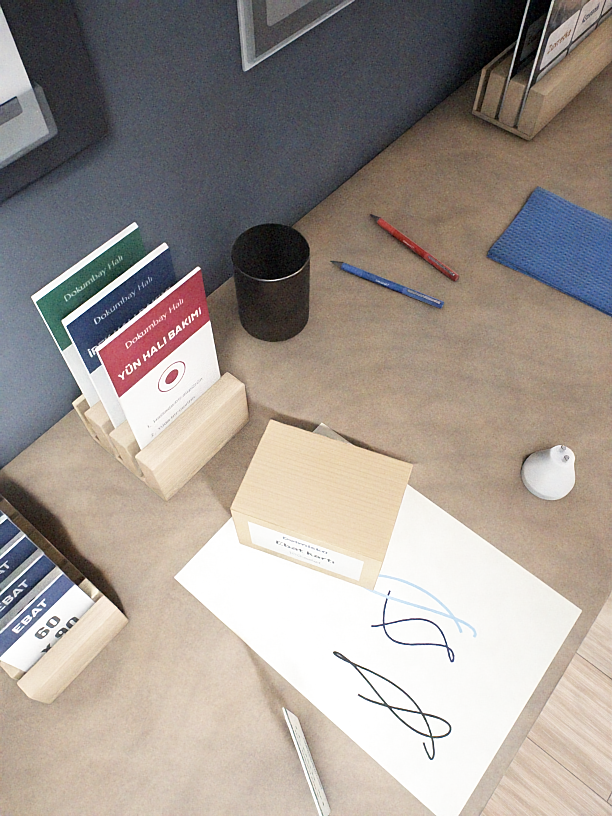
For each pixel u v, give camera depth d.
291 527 0.511
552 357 0.704
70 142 0.464
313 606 0.563
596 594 0.571
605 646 1.409
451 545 0.593
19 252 0.504
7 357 0.557
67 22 0.411
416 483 0.625
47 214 0.504
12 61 0.393
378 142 0.864
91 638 0.510
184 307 0.488
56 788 0.491
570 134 0.903
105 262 0.491
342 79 0.715
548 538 0.597
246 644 0.547
